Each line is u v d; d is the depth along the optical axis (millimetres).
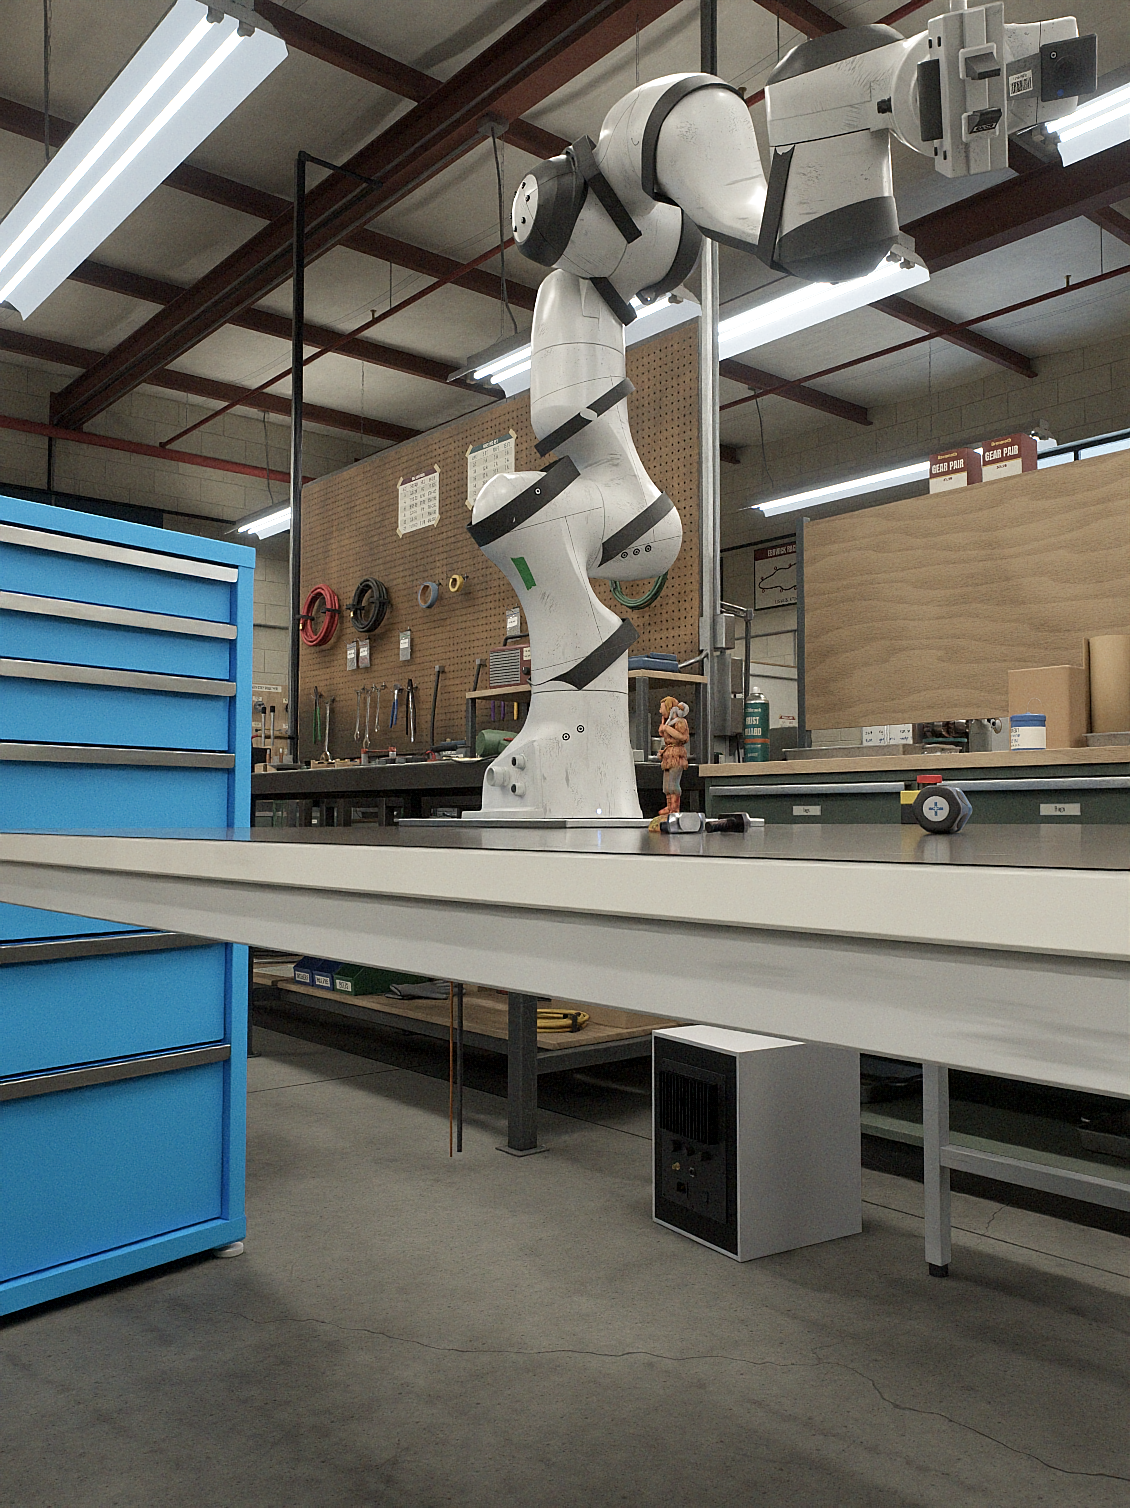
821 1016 325
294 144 6308
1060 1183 1875
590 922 395
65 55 5575
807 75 947
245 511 10696
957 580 3241
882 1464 1444
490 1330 1819
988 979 289
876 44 938
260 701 10589
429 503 4690
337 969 3771
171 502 10264
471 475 4484
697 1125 2164
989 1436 1509
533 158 6471
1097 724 2751
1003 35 776
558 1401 1598
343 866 493
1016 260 7615
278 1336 1798
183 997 2086
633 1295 1952
